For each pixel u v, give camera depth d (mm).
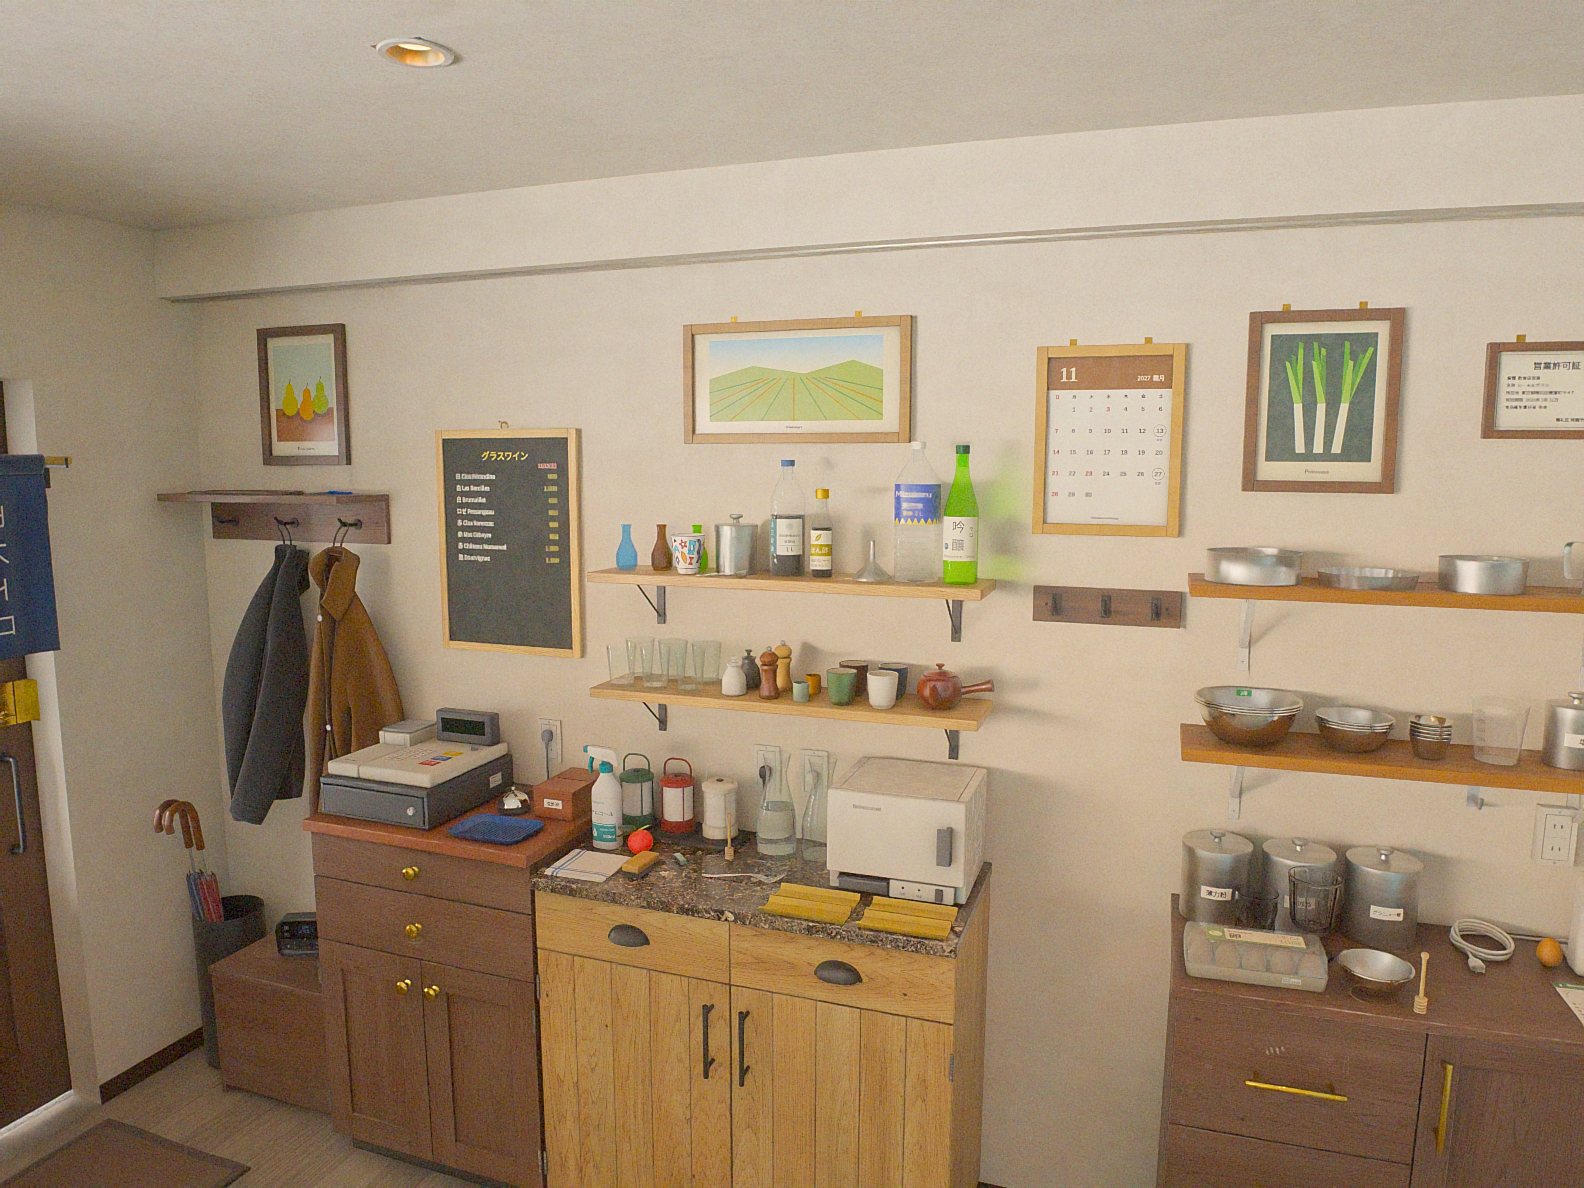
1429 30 1523
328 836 2519
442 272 2587
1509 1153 1720
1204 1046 1868
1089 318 2200
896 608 2416
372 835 2445
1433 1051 1738
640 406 2577
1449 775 1869
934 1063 2050
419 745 2701
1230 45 1604
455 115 1957
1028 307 2239
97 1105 2842
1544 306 1918
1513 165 1810
